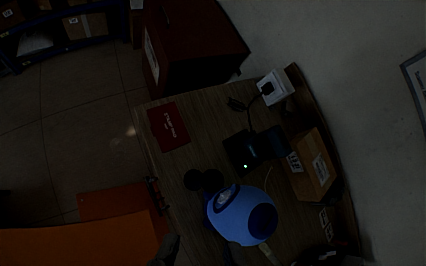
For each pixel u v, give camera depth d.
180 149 0.434
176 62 0.648
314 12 0.471
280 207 0.487
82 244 0.286
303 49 0.575
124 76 1.344
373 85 0.381
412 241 0.256
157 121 0.418
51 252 0.241
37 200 0.789
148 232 0.359
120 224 0.341
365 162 0.460
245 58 0.892
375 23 0.304
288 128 0.604
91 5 0.888
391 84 0.324
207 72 0.862
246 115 0.547
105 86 1.255
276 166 0.529
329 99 0.546
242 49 0.805
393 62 0.299
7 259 0.163
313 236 0.500
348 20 0.378
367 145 0.444
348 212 0.519
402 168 0.327
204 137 0.469
